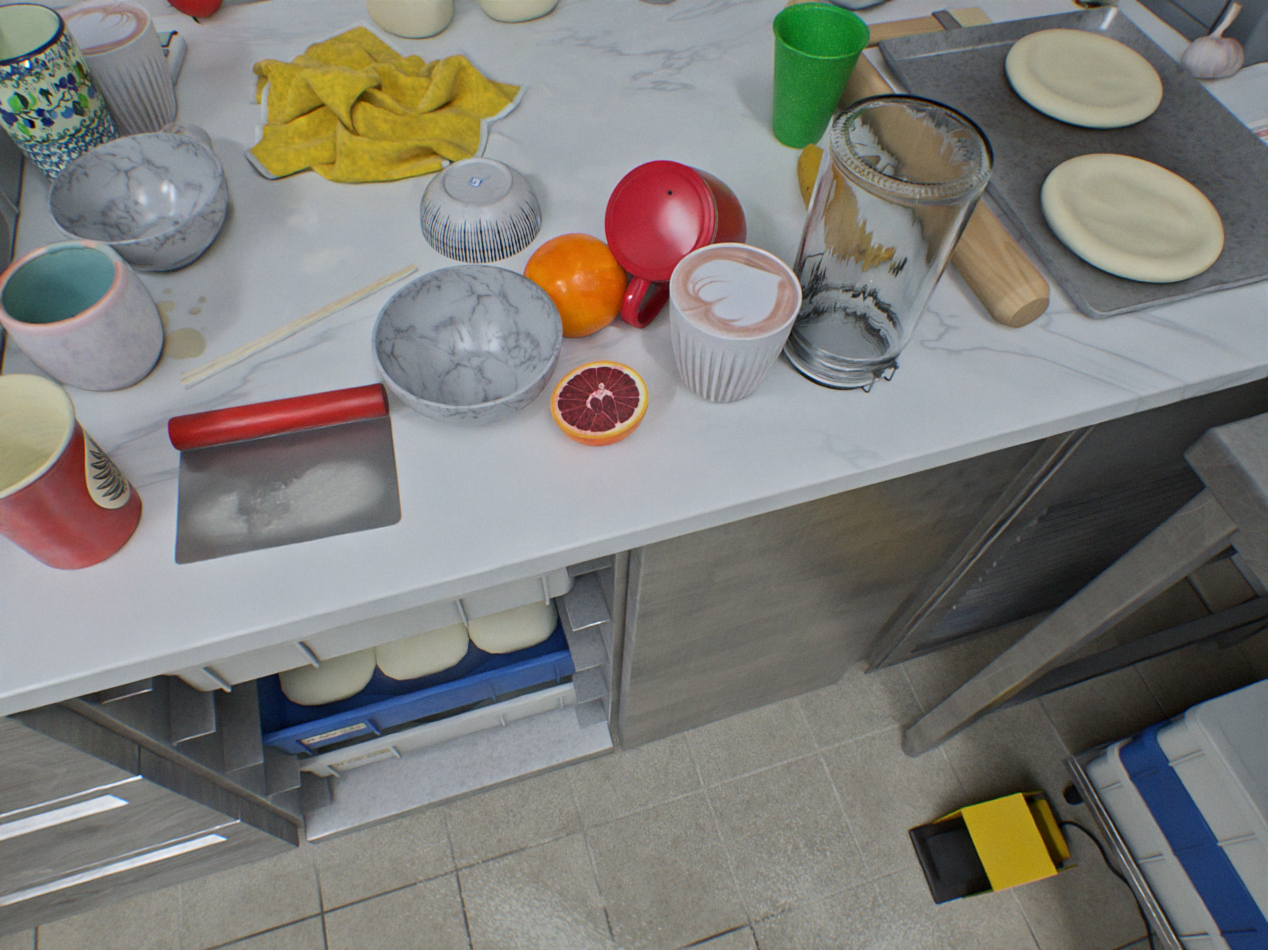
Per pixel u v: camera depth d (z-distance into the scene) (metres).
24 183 0.733
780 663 1.075
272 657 0.780
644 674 0.930
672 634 0.843
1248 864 0.963
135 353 0.585
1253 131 0.829
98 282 0.610
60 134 0.650
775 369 0.648
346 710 1.052
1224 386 0.683
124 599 0.531
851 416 0.626
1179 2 0.908
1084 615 0.860
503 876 1.264
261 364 0.634
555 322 0.589
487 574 0.557
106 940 1.200
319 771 1.111
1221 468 0.630
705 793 1.339
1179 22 0.915
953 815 1.257
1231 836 0.979
